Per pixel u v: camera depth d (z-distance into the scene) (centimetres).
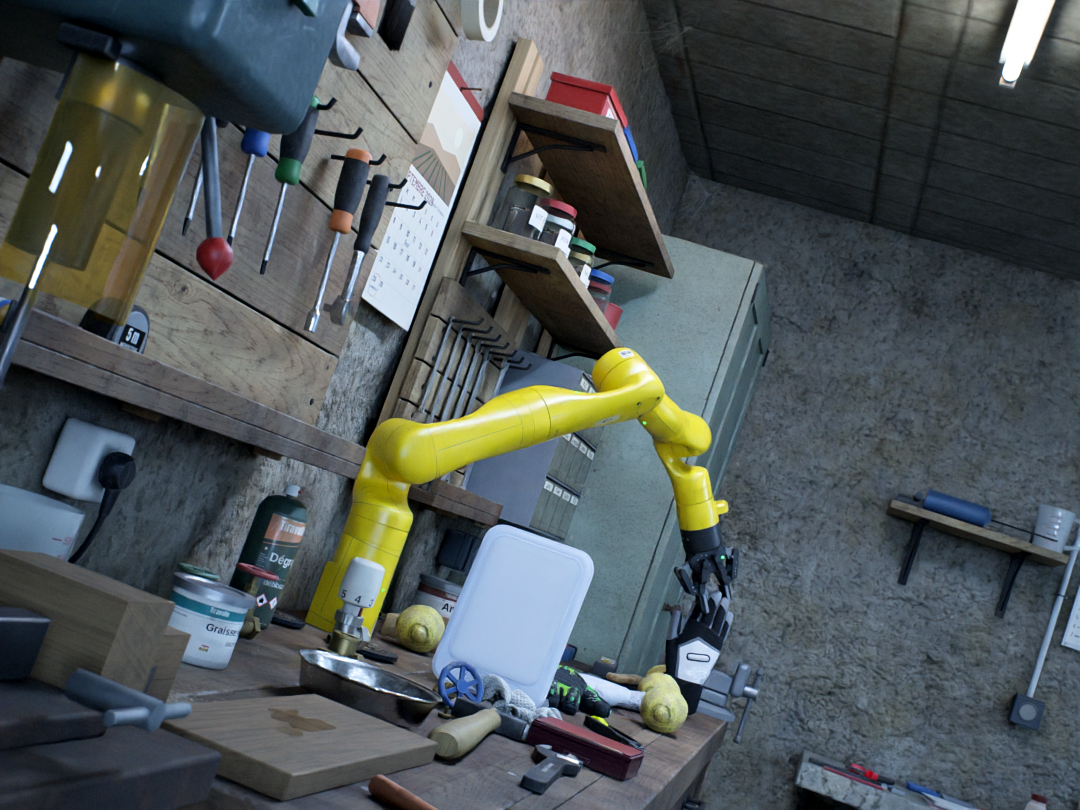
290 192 159.4
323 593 200.7
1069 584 378.1
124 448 141.8
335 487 219.7
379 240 189.2
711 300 319.6
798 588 391.2
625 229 284.5
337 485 220.2
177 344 145.6
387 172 184.5
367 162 165.1
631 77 316.3
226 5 66.2
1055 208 341.1
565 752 156.9
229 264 83.6
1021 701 367.8
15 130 110.4
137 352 121.2
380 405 228.1
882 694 381.7
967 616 380.3
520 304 279.7
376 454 203.8
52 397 135.4
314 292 174.3
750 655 389.8
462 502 236.8
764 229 409.5
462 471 264.3
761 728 385.6
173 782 73.7
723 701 285.1
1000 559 382.5
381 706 131.8
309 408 184.4
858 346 398.6
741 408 384.4
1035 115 292.0
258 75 71.1
